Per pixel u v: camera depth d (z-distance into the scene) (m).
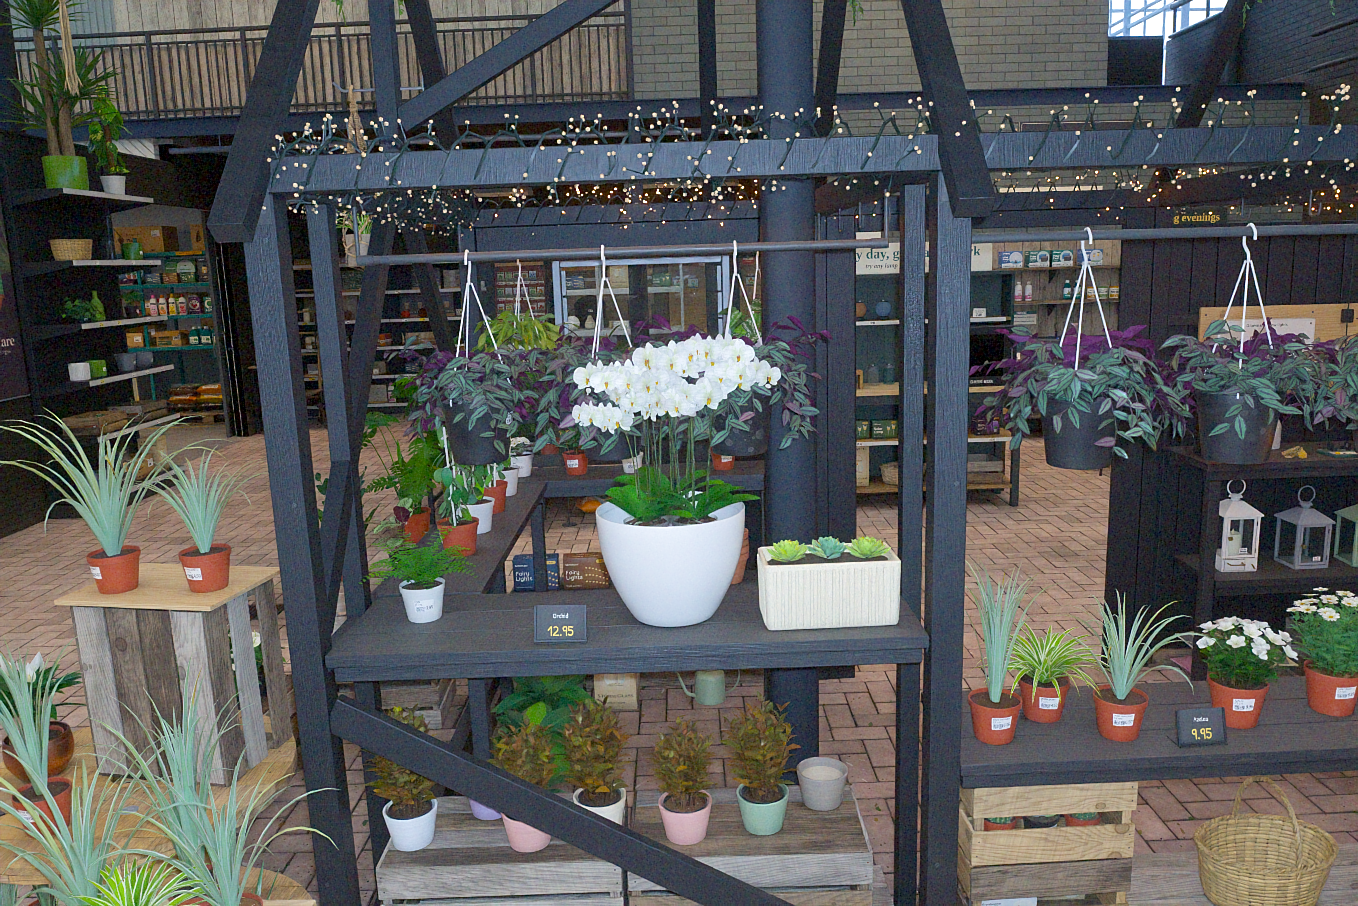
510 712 3.345
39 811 1.848
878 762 3.580
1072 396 2.234
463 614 2.391
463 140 9.736
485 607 2.435
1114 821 2.496
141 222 12.762
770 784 2.416
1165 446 4.107
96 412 8.065
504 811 2.228
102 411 8.063
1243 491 3.965
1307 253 4.010
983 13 9.562
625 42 9.569
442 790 3.187
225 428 12.070
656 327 2.640
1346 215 9.141
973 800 2.374
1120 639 2.269
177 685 2.405
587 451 2.572
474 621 2.341
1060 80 9.685
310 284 12.897
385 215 2.807
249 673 2.516
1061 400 2.230
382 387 12.838
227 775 2.430
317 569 2.143
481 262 3.706
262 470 9.365
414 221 3.106
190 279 12.155
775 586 2.191
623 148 1.956
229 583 2.498
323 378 2.375
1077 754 2.243
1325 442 4.097
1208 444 2.302
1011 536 6.374
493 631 2.272
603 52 9.624
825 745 3.720
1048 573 5.619
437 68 3.443
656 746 2.419
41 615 5.447
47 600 5.705
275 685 2.624
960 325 2.027
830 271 3.979
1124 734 2.286
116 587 2.435
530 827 2.366
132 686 2.432
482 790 2.218
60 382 7.518
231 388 11.279
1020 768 2.219
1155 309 4.014
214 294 11.014
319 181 1.962
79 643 2.440
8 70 8.192
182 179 9.986
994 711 2.272
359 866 3.046
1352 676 2.361
